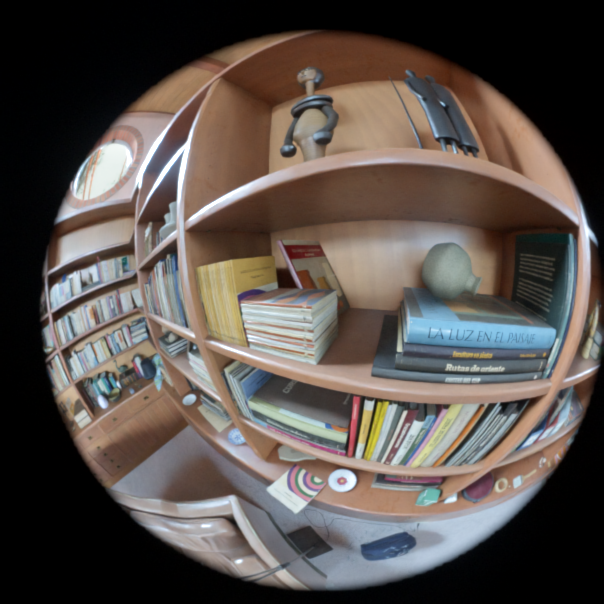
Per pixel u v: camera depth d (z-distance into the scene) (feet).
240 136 1.224
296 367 1.000
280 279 2.331
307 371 0.963
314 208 1.174
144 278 2.467
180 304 1.582
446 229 1.366
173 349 2.638
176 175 1.257
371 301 1.942
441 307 0.840
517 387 0.473
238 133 1.175
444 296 0.978
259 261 1.287
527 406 0.500
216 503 1.116
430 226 1.430
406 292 1.210
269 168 1.849
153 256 1.586
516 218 0.543
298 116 0.819
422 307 0.860
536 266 0.524
